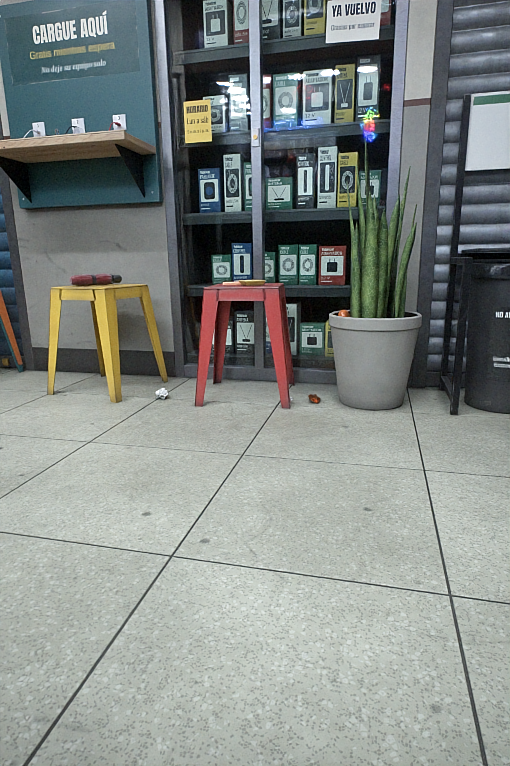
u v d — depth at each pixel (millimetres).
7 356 2559
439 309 1979
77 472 1282
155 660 673
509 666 654
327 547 931
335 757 538
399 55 1778
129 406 1861
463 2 1710
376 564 877
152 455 1387
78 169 2143
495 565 869
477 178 1832
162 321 2270
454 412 1698
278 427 1603
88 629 732
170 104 2029
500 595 792
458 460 1321
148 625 738
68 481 1230
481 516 1034
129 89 2003
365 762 533
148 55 1952
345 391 1804
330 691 621
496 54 1723
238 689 626
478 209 1857
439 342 2013
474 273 1675
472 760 533
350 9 1799
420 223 1900
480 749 547
